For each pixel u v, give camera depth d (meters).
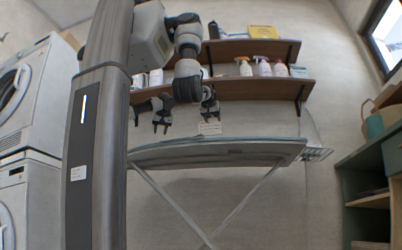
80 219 0.463
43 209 1.008
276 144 0.774
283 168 1.113
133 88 1.133
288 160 0.941
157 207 1.340
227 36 1.096
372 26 0.554
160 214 1.338
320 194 1.064
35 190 0.945
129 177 1.377
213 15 1.092
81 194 0.458
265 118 1.110
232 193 1.210
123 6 0.419
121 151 0.482
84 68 0.461
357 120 0.929
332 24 0.818
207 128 1.213
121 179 0.490
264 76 0.891
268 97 1.059
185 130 1.252
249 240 1.204
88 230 0.457
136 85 1.136
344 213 0.997
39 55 0.820
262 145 0.802
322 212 1.069
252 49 0.955
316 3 0.803
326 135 1.012
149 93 1.109
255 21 1.013
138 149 0.932
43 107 0.902
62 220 0.486
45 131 0.951
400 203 0.561
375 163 0.794
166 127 0.974
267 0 0.937
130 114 0.812
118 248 0.490
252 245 1.201
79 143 0.453
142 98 1.161
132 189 1.377
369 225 0.952
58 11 1.181
